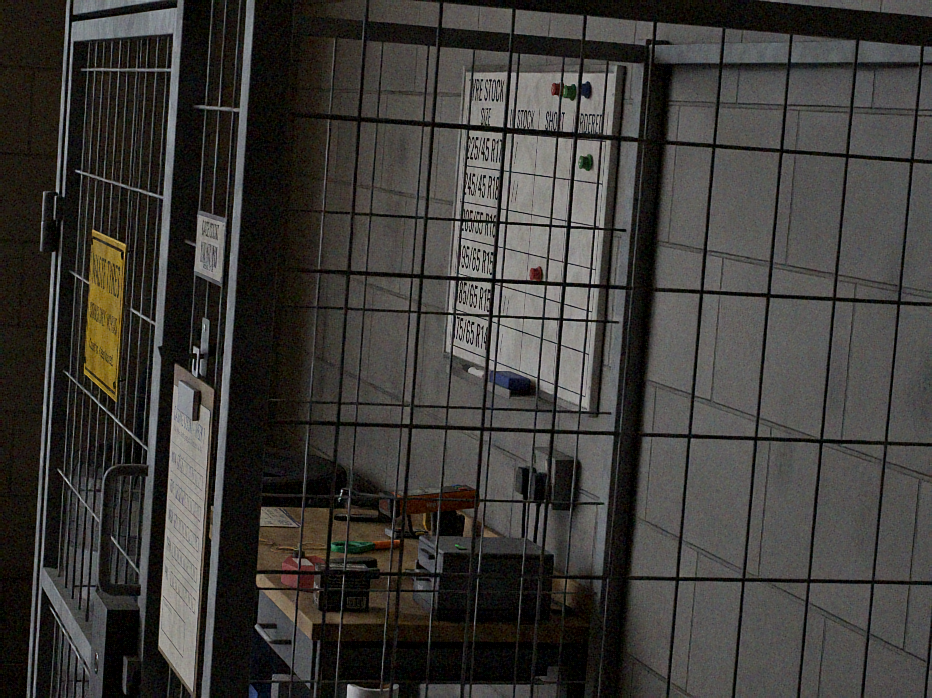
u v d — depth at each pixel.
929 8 2.993
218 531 2.317
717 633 3.544
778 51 3.340
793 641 3.292
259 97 2.273
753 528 3.436
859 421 3.129
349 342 5.726
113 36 3.142
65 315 3.567
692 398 2.458
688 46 3.659
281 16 2.270
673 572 3.717
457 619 3.977
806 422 3.283
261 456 2.314
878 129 3.113
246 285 2.290
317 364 6.028
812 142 3.303
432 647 3.956
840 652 3.153
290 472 5.475
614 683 3.933
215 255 2.459
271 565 4.324
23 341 6.257
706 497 3.605
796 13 2.427
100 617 2.774
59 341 3.569
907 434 3.000
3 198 6.199
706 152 3.663
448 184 4.985
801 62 3.267
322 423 2.346
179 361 2.674
